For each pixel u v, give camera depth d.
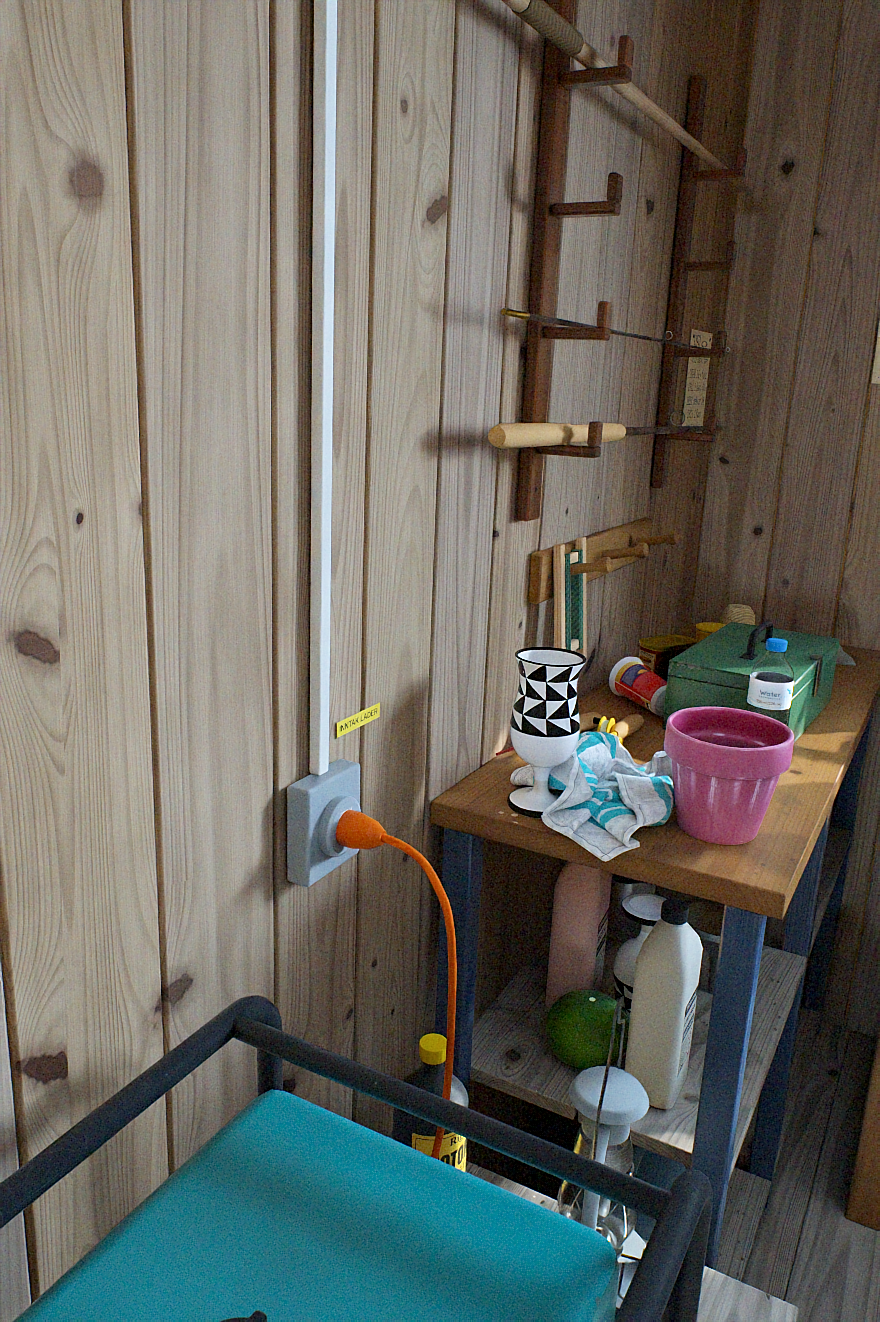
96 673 0.711
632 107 1.427
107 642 0.715
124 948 0.784
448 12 0.968
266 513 0.851
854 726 1.551
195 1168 0.687
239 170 0.755
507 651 1.349
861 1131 1.683
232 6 0.721
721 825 1.116
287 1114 0.740
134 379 0.697
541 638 1.450
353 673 1.016
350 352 0.919
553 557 1.381
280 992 0.994
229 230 0.756
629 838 1.117
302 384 0.865
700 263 1.672
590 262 1.379
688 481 2.012
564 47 1.070
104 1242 0.629
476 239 1.089
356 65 0.857
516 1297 0.600
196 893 0.852
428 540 1.107
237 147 0.749
